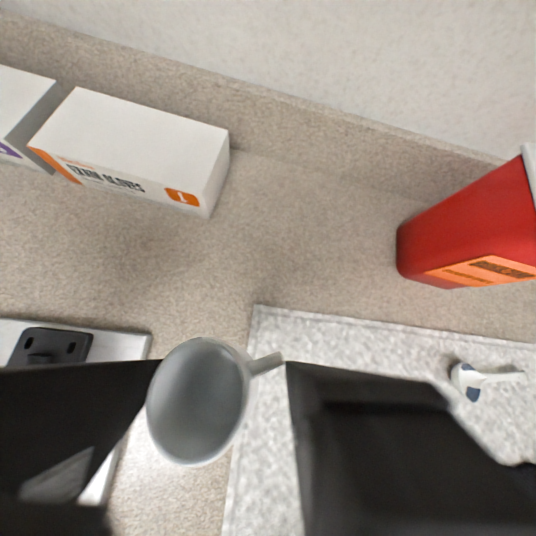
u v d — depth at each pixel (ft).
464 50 0.673
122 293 0.849
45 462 0.189
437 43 0.673
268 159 1.163
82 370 0.228
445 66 0.719
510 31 0.615
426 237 0.884
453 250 0.750
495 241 0.628
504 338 0.988
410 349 0.903
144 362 0.341
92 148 0.804
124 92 0.990
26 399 0.175
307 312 0.901
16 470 0.168
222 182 1.052
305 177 1.153
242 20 0.734
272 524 0.669
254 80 0.906
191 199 0.856
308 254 1.005
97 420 0.247
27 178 0.957
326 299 0.944
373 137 0.903
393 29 0.668
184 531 0.649
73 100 0.866
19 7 0.862
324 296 0.947
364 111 0.916
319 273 0.980
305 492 0.177
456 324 0.981
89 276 0.854
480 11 0.595
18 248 0.856
